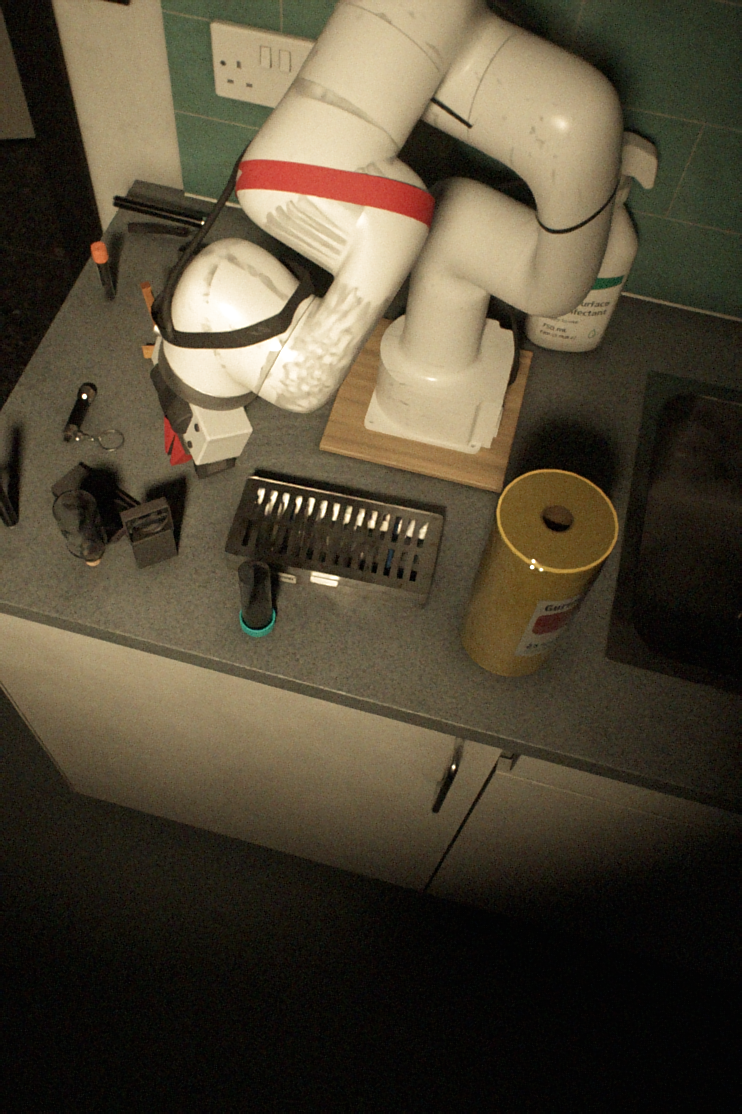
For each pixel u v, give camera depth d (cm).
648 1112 157.4
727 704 93.4
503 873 138.9
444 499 103.5
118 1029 159.7
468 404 99.2
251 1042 159.6
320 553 99.3
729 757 90.7
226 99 111.2
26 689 124.5
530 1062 160.2
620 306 118.7
